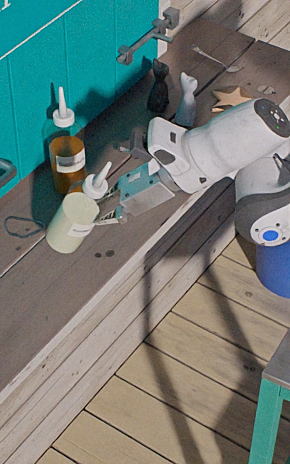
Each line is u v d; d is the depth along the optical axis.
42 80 1.782
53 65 1.791
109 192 1.604
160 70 1.972
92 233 1.787
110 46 1.933
